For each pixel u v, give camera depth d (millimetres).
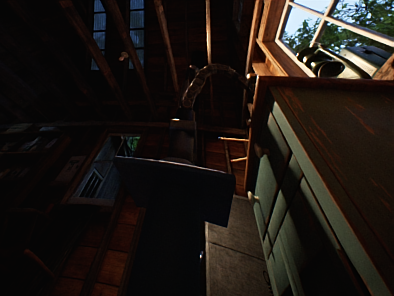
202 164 2305
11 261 2097
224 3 3680
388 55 606
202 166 2286
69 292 1835
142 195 528
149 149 2724
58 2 1787
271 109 387
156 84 3801
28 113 3543
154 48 3933
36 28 2101
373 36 688
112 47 4197
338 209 225
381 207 225
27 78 3501
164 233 377
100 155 3672
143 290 336
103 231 2084
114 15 1772
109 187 4020
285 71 1110
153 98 2815
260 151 427
